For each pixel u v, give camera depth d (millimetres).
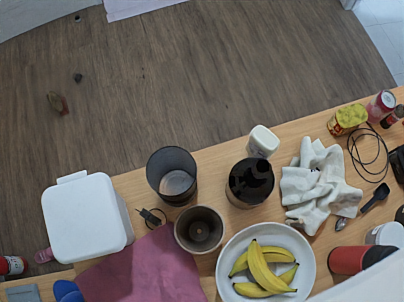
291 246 722
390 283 182
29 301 1072
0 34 1977
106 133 1813
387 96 762
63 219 581
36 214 1658
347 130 811
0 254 1571
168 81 1916
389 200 790
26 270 1535
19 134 1815
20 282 1121
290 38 2024
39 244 1603
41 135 1811
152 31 2040
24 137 1808
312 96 1886
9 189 1702
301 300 646
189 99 1877
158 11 2097
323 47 2006
